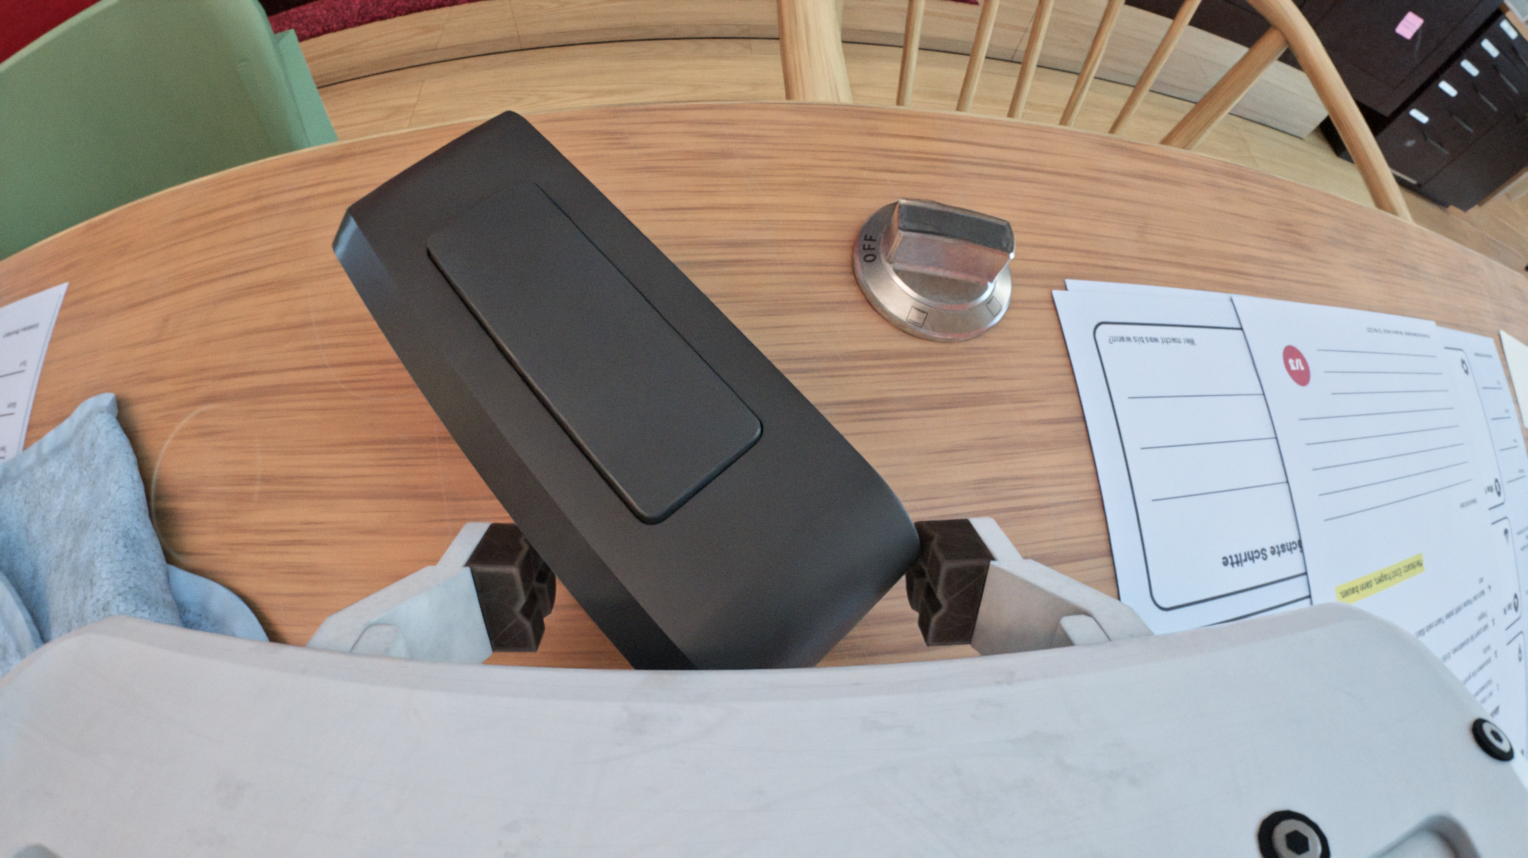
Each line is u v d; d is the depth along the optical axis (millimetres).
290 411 162
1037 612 90
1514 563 198
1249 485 187
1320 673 55
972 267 182
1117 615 80
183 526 147
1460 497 202
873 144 212
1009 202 211
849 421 179
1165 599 172
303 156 191
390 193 103
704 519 91
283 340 169
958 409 184
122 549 121
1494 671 176
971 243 172
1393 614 178
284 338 169
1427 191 1447
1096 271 206
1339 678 53
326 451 160
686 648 85
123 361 159
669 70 1186
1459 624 181
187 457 154
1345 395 205
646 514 88
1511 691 175
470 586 91
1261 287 218
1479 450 216
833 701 57
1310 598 177
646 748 51
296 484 156
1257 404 198
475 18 1065
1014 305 197
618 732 53
